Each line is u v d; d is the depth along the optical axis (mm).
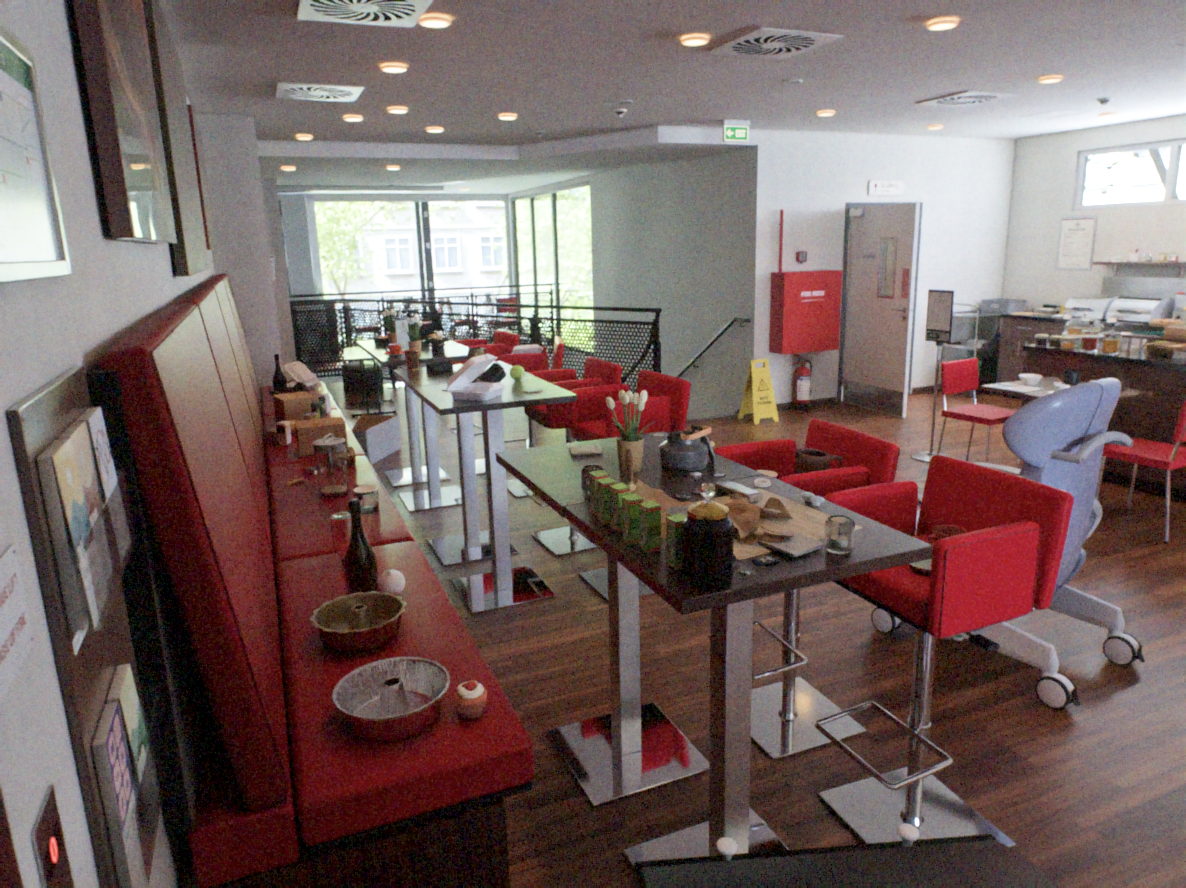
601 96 5688
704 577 1610
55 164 1212
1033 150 8694
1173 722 2883
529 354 5454
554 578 4271
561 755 2779
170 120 2837
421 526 5125
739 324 8262
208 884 1478
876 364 8058
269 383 6478
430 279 14704
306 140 7539
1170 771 2623
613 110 6259
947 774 2637
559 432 7601
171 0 3297
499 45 4174
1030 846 2318
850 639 3540
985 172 8793
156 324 1633
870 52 4551
